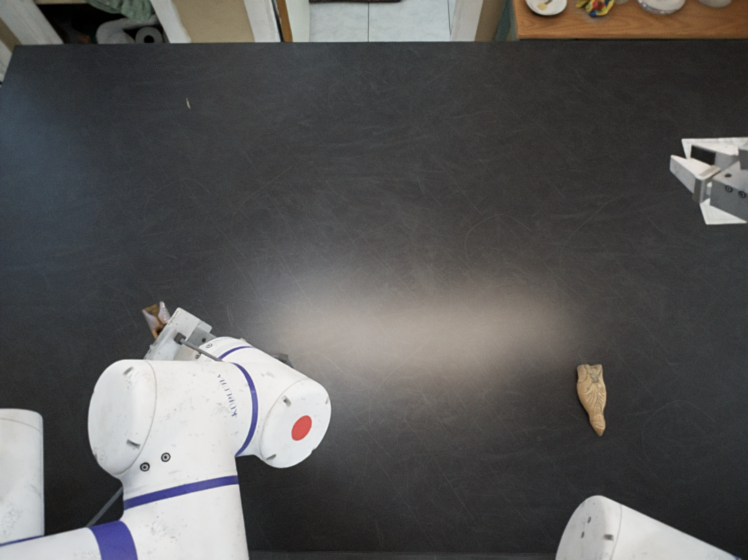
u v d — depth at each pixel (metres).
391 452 0.915
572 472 0.898
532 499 0.883
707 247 1.049
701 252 1.045
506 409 0.939
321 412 0.574
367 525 0.872
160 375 0.456
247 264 1.050
